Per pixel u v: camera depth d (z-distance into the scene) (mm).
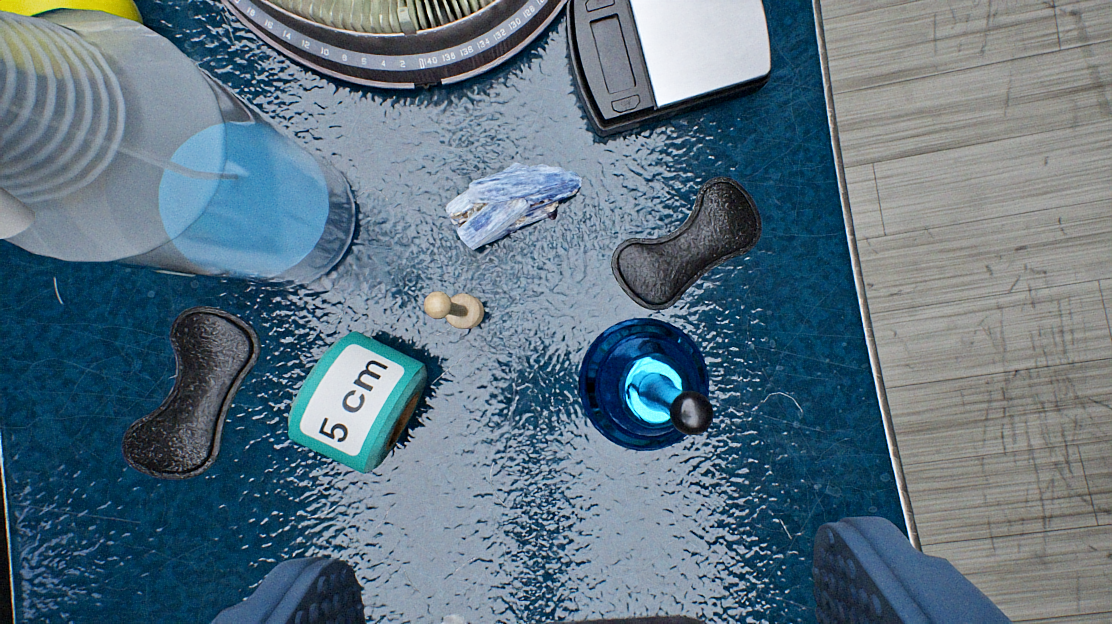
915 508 1333
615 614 381
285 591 113
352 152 389
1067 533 1339
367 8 342
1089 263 1365
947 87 1374
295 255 329
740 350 390
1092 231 1368
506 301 388
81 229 221
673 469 386
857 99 1369
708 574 384
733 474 387
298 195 302
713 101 386
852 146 1364
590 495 384
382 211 388
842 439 389
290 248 318
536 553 381
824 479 388
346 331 384
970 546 1333
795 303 392
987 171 1368
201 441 375
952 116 1372
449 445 383
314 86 391
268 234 289
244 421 381
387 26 344
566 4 397
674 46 373
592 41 374
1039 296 1359
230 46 390
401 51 360
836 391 391
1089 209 1370
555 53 395
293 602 110
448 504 381
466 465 383
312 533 379
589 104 379
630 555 383
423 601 379
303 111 390
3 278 381
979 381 1348
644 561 383
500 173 370
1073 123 1377
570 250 390
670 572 383
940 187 1365
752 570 384
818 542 125
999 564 1333
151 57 226
